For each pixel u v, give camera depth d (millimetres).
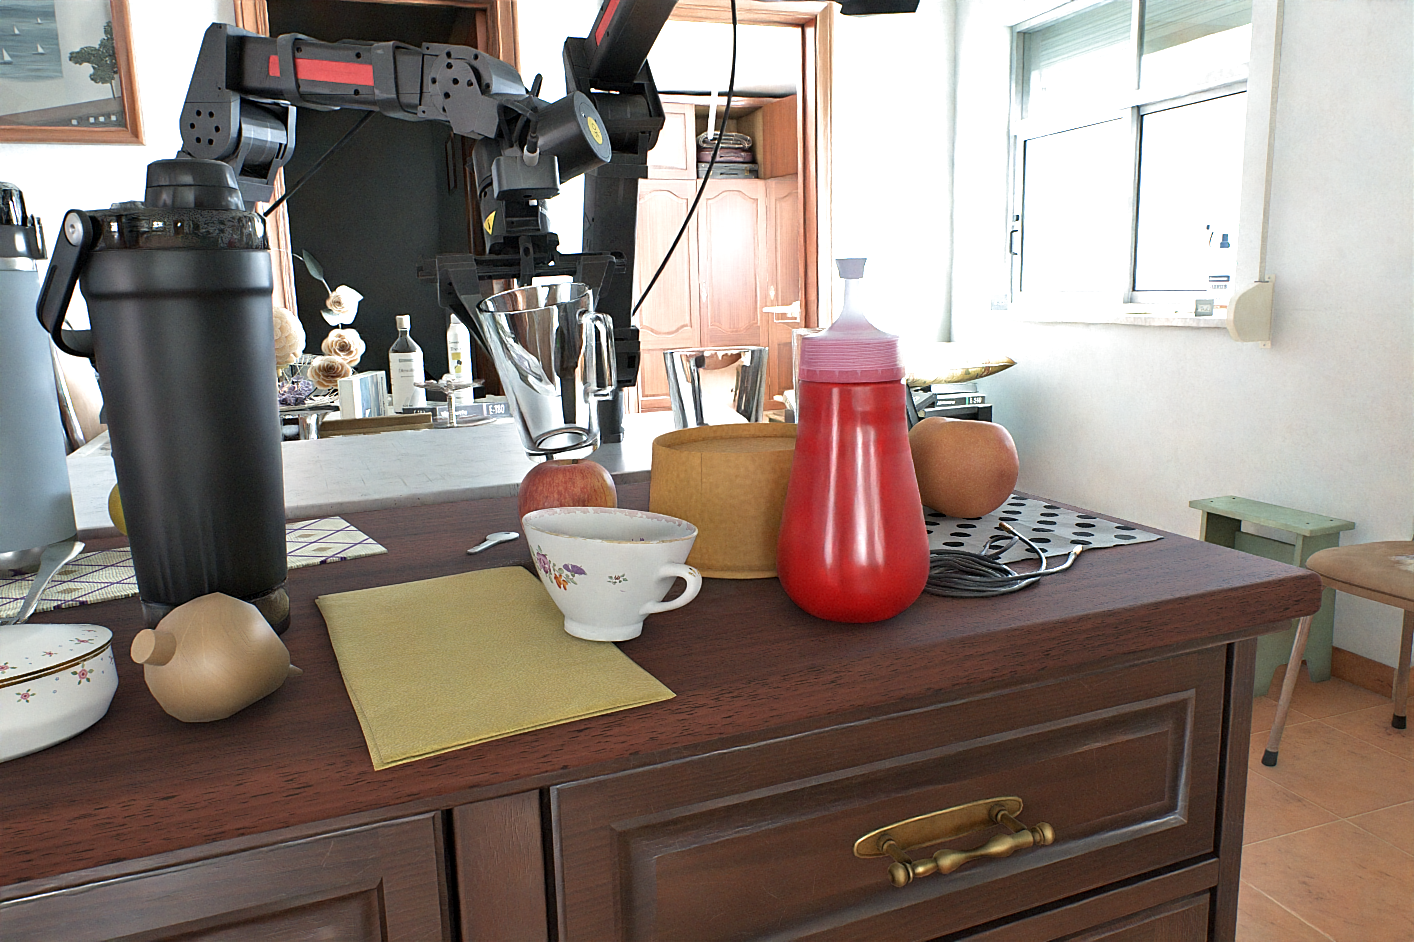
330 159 7323
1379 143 2308
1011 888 577
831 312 3849
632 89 1074
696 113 7931
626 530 558
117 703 451
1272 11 2543
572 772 445
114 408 480
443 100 818
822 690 474
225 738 412
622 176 1066
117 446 486
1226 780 634
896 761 530
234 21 3054
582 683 450
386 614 557
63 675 405
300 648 516
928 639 504
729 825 499
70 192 2984
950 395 3337
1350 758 2105
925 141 3888
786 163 7485
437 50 823
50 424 662
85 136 2945
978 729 550
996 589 571
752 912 510
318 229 7370
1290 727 2255
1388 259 2310
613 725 436
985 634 511
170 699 410
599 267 808
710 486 614
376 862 434
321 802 393
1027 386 3614
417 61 832
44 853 359
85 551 729
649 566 484
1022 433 3665
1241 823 645
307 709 439
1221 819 639
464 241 5983
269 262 509
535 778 439
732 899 504
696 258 7741
